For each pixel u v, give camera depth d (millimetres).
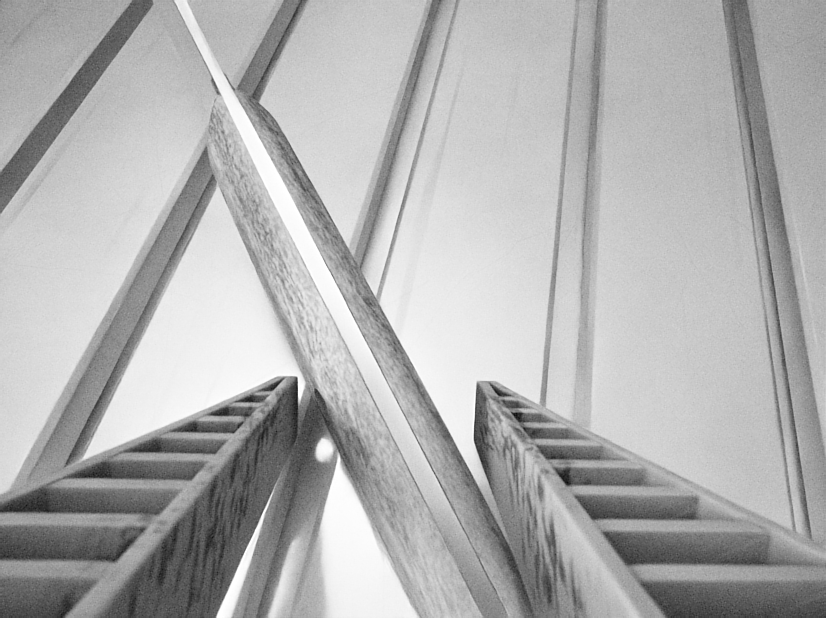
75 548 52
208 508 62
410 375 103
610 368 135
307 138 172
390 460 97
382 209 175
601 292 146
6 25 197
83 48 192
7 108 176
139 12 213
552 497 63
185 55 152
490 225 156
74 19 200
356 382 101
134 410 128
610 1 211
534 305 144
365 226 160
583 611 52
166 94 181
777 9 210
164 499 61
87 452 123
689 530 55
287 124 175
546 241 154
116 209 157
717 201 162
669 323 142
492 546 94
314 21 201
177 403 129
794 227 158
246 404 96
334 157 168
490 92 184
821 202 163
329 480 122
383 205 175
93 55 194
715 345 139
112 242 151
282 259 108
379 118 177
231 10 204
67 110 186
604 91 185
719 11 209
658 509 64
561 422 91
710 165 169
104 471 68
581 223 173
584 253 164
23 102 178
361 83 185
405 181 181
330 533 116
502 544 95
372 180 165
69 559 52
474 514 95
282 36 217
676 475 69
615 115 180
